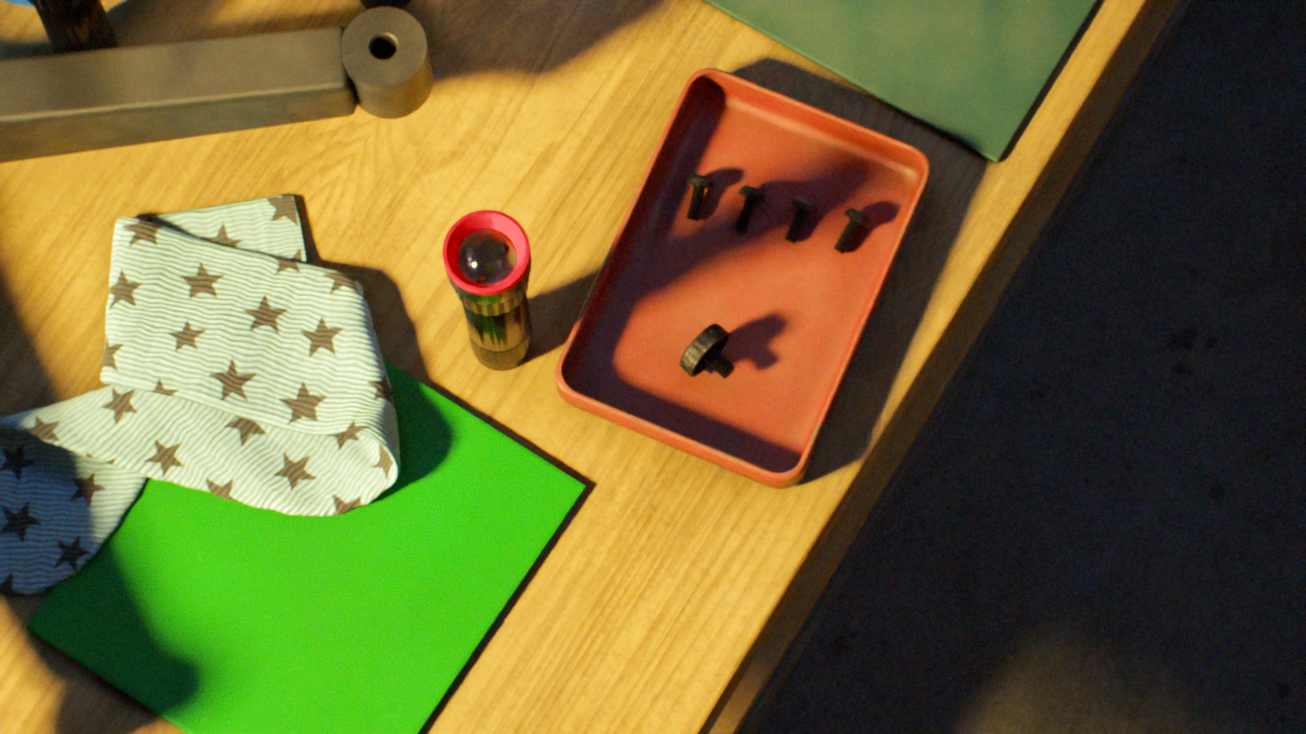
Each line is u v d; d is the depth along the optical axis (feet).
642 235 5.092
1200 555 7.815
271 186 5.133
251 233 5.096
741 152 5.132
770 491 4.977
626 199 5.121
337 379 4.988
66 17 4.958
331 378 4.990
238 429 4.979
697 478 4.985
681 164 5.127
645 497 4.976
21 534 4.954
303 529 4.951
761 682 6.997
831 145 5.133
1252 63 8.193
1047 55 5.173
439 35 5.207
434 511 4.957
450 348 5.050
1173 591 7.789
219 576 4.930
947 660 7.744
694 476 4.986
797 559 4.945
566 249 5.097
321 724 4.861
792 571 4.941
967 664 7.741
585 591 4.933
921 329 5.053
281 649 4.896
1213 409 7.923
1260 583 7.793
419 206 5.121
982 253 5.089
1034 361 7.964
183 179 5.138
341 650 4.894
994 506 7.856
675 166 5.126
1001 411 7.927
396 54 4.885
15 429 4.958
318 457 4.972
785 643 7.022
